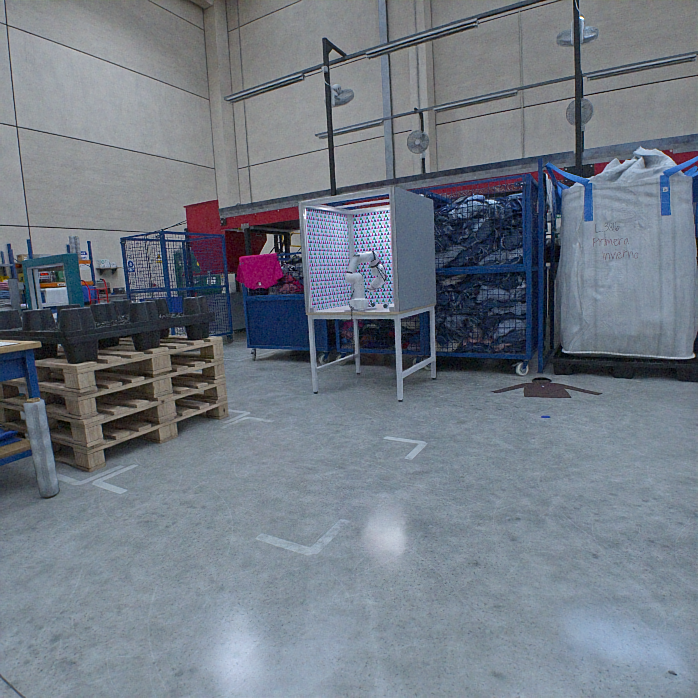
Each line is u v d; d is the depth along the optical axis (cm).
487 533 169.7
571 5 875.4
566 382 380.6
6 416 289.1
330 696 105.3
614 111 872.0
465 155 1029.8
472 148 1019.6
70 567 160.4
